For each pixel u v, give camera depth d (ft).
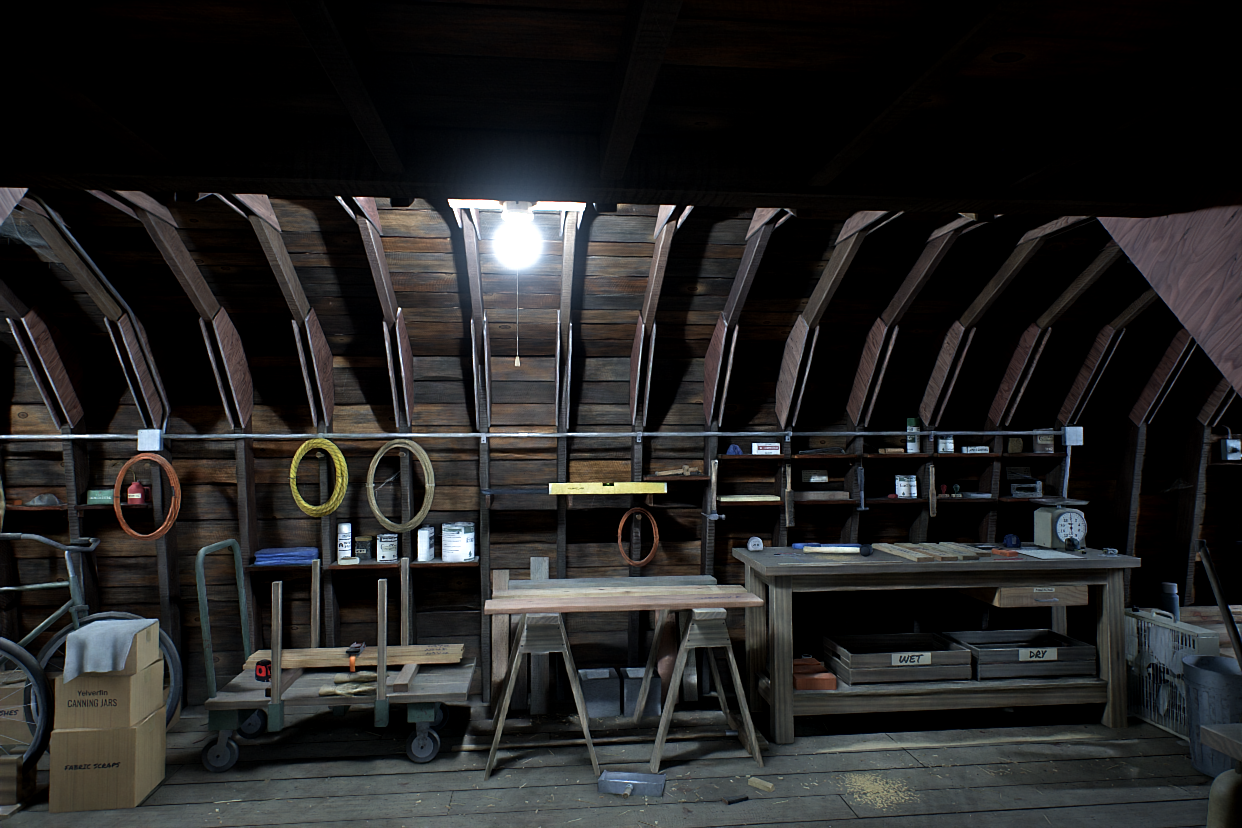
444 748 11.978
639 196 5.046
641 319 12.460
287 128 4.728
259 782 10.827
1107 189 5.268
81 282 10.816
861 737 12.345
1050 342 14.148
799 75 4.146
